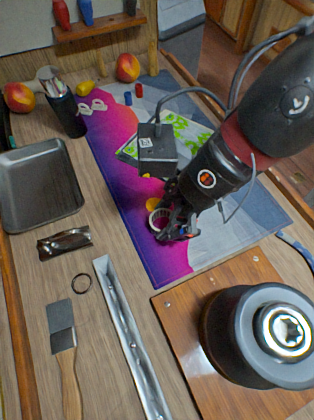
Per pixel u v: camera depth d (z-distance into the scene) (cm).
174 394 34.8
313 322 25.2
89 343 37.9
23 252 45.0
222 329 31.1
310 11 175.5
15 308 37.9
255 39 224.9
